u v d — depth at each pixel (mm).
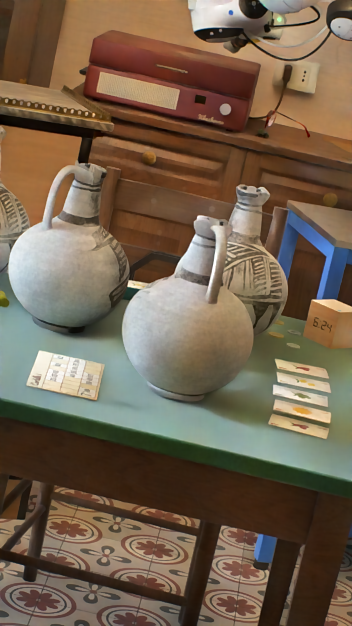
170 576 3523
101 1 4360
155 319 2156
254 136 4013
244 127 3992
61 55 4403
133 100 3985
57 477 2127
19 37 3977
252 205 2500
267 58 4358
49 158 3400
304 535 2118
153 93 3976
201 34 3650
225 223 2193
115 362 2329
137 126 3969
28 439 2118
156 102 3981
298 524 2115
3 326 2382
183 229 4027
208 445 2063
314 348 2653
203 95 3967
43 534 3310
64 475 2126
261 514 2116
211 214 3130
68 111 3376
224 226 2178
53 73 4416
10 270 2399
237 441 2103
